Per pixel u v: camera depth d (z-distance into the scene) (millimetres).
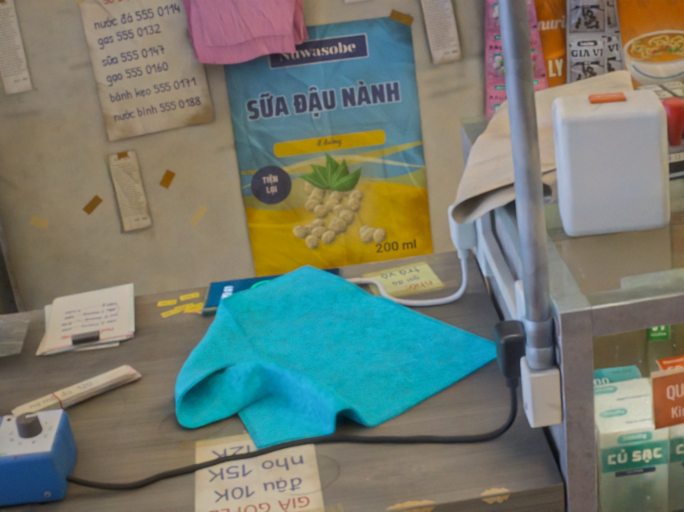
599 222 931
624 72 1221
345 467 965
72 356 1228
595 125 898
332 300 1257
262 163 2242
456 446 972
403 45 2169
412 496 913
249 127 2213
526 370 870
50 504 963
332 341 1177
